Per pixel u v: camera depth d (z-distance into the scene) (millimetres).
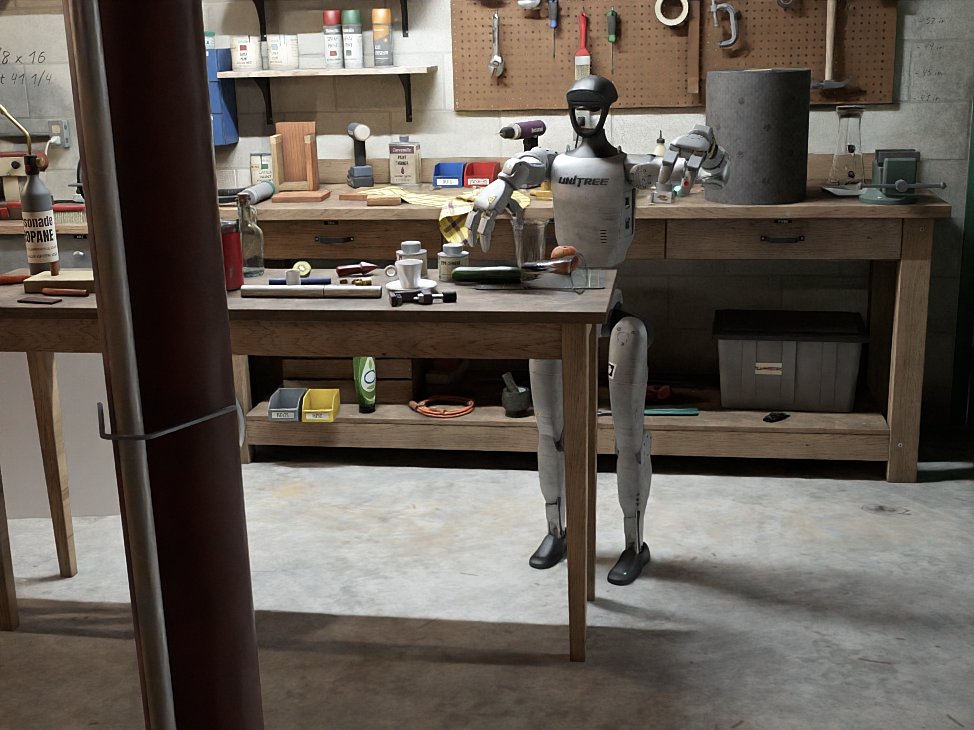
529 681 2785
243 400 4177
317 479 4079
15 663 2929
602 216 3086
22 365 3685
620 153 3089
